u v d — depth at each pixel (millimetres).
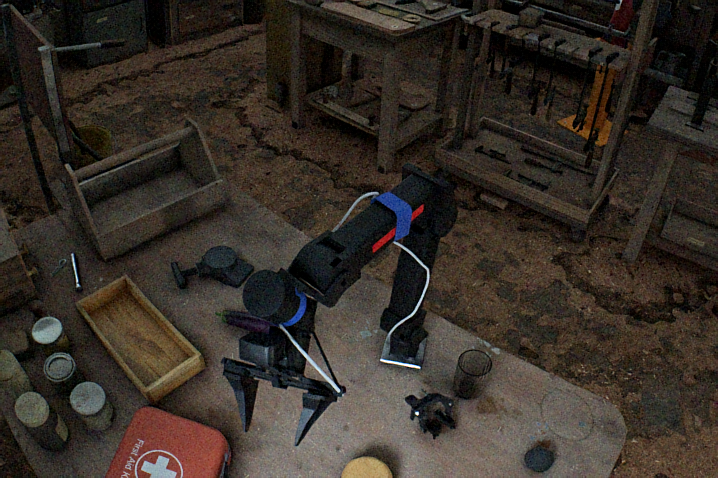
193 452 640
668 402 1694
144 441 625
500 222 2686
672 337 2018
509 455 812
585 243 2594
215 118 3240
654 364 1877
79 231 1129
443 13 2970
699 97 2110
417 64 4519
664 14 4043
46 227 1102
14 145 2505
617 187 3116
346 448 787
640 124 3984
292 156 2984
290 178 2785
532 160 2891
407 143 3053
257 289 578
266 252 1230
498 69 4636
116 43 1708
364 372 956
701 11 3920
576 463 799
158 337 905
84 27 3405
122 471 558
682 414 1636
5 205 2030
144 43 3967
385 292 1175
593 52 2216
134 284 971
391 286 2173
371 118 2993
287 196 2637
